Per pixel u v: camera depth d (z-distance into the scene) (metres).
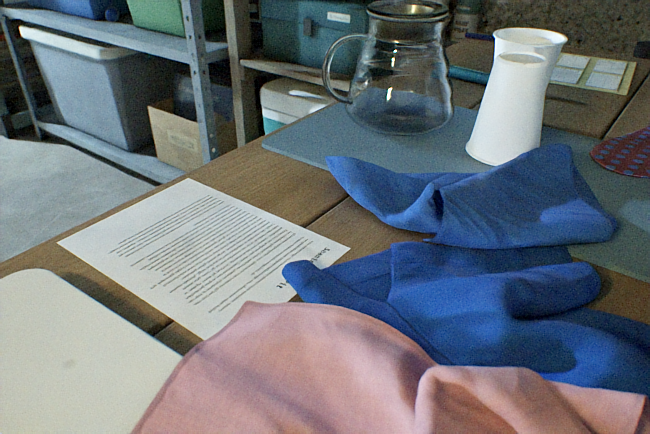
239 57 1.531
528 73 0.438
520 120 0.456
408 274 0.343
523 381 0.231
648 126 0.559
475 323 0.275
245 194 0.442
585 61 0.768
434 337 0.293
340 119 0.572
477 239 0.359
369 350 0.266
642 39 1.223
